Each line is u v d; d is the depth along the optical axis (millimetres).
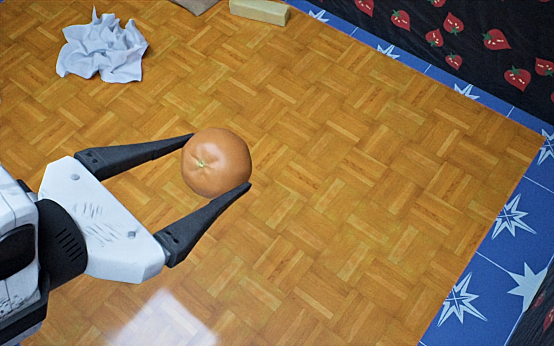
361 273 694
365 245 715
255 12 942
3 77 914
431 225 727
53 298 695
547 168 770
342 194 759
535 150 785
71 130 844
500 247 707
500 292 674
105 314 680
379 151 796
